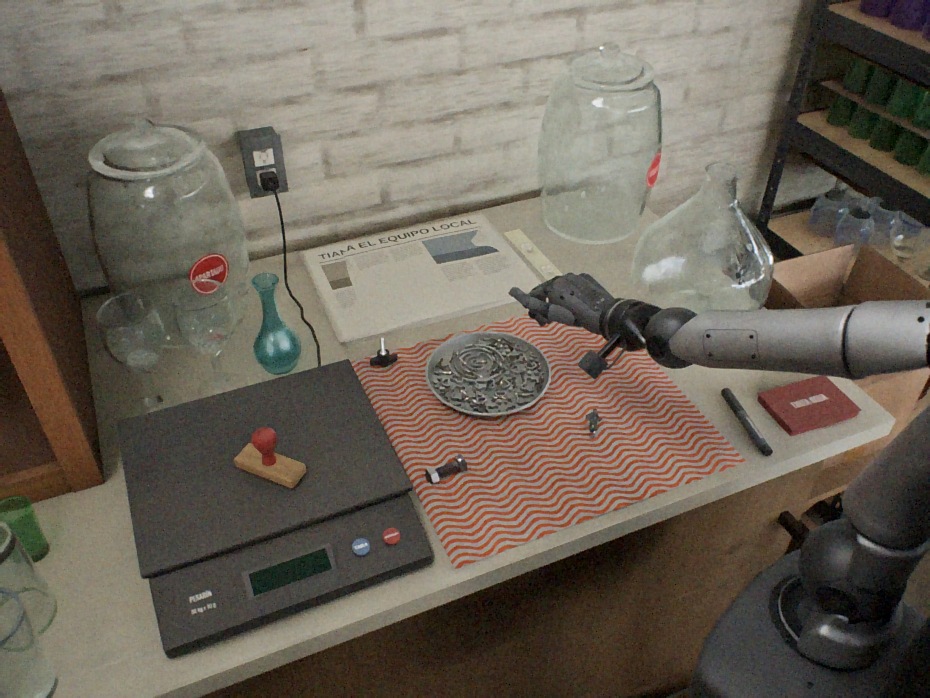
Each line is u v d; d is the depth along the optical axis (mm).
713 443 1214
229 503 1042
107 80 1343
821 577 937
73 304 1358
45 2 1237
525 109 1698
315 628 982
